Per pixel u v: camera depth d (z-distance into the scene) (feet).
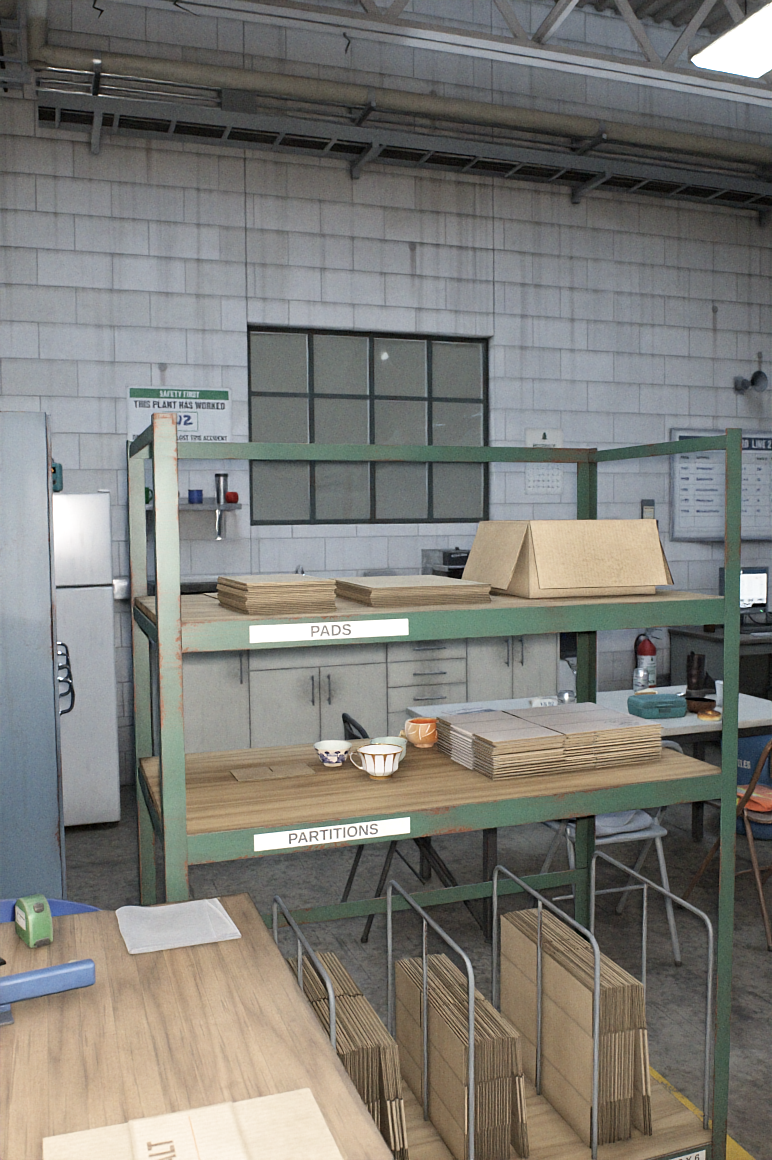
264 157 18.644
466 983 7.618
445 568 18.553
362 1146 3.285
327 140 19.028
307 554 19.374
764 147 21.055
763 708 13.059
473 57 19.928
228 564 18.870
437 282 19.947
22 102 17.167
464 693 18.565
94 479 17.963
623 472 21.635
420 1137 7.145
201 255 18.364
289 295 18.960
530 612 6.266
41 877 8.636
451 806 6.161
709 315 22.156
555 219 20.744
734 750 6.857
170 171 18.085
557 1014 7.401
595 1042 6.797
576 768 7.000
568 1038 7.246
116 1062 3.814
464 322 20.191
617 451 8.169
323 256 19.136
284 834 5.810
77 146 17.520
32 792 8.572
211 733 17.019
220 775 6.943
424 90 19.621
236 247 18.570
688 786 6.748
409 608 6.216
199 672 16.891
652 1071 8.699
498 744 6.746
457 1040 6.782
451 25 19.731
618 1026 6.984
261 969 4.625
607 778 6.753
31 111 17.226
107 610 15.606
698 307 22.047
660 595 7.027
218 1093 3.603
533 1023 7.788
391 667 18.049
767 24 14.435
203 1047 3.928
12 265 17.282
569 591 6.978
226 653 17.027
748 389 22.622
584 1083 7.033
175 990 4.416
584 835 8.836
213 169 18.342
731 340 22.391
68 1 17.312
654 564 7.016
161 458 5.451
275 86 17.522
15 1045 3.935
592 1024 6.919
